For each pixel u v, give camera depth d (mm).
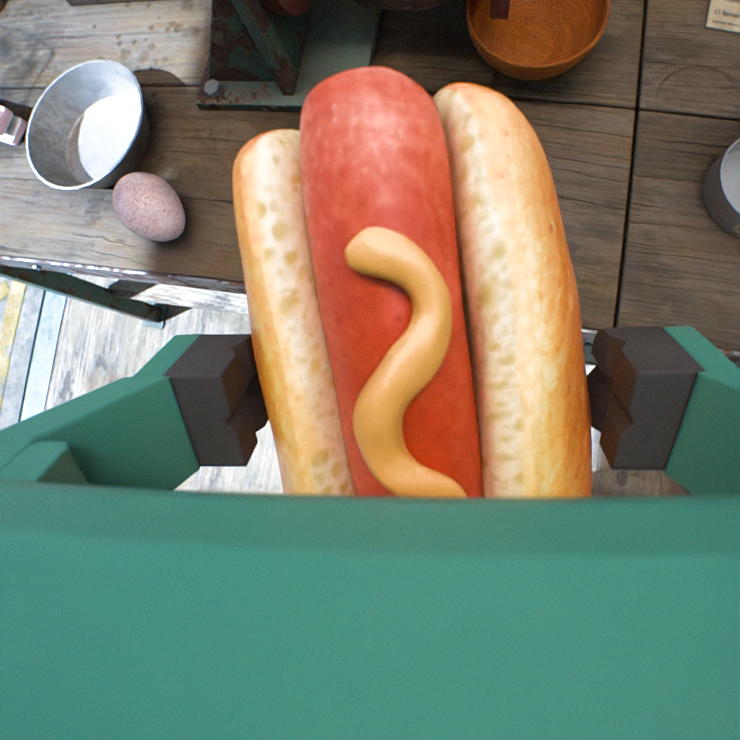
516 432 60
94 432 59
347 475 71
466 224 56
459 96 54
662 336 68
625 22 404
